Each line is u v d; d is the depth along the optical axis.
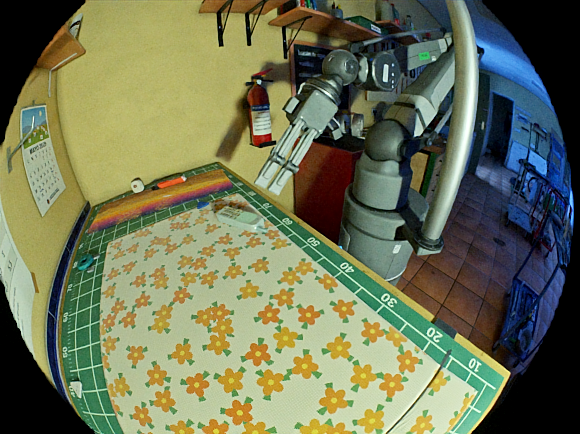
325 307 0.301
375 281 0.335
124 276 0.361
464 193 2.305
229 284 0.351
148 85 0.655
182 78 0.726
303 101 0.374
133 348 0.229
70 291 0.301
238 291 0.338
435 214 0.381
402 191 0.517
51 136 0.389
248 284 0.350
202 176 0.817
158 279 0.359
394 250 0.561
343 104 1.319
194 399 0.180
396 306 0.285
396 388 0.176
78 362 0.167
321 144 0.994
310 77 1.077
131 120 0.680
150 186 0.792
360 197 0.583
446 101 2.598
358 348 0.237
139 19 0.461
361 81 0.383
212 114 0.886
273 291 0.335
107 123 0.617
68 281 0.325
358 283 0.336
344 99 1.303
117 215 0.591
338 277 0.352
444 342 0.212
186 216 0.558
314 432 0.146
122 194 0.763
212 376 0.211
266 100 0.894
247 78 0.894
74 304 0.274
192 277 0.366
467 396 0.118
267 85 0.970
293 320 0.286
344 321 0.277
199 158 0.948
